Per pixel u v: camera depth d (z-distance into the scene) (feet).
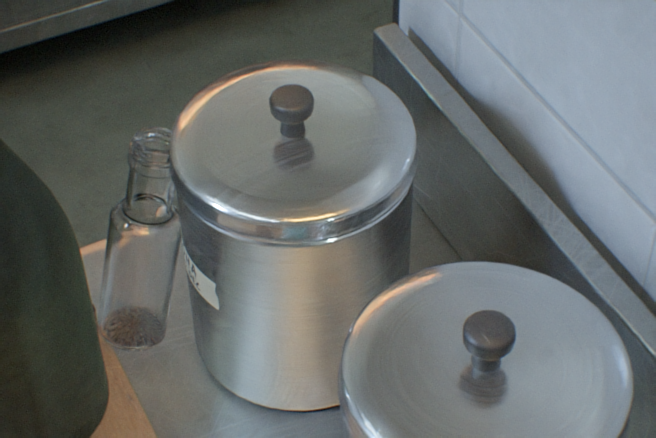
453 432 1.903
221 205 2.240
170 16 8.157
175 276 2.837
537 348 2.005
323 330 2.413
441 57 2.829
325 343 2.440
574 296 2.084
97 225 6.935
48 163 7.267
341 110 2.388
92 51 7.934
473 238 2.758
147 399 2.615
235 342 2.479
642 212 2.307
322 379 2.511
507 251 2.631
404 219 2.384
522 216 2.521
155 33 8.044
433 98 2.719
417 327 2.038
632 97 2.217
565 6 2.313
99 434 2.556
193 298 2.540
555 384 1.958
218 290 2.404
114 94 7.658
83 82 7.737
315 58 7.853
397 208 2.327
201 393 2.623
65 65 7.847
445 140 2.724
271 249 2.261
